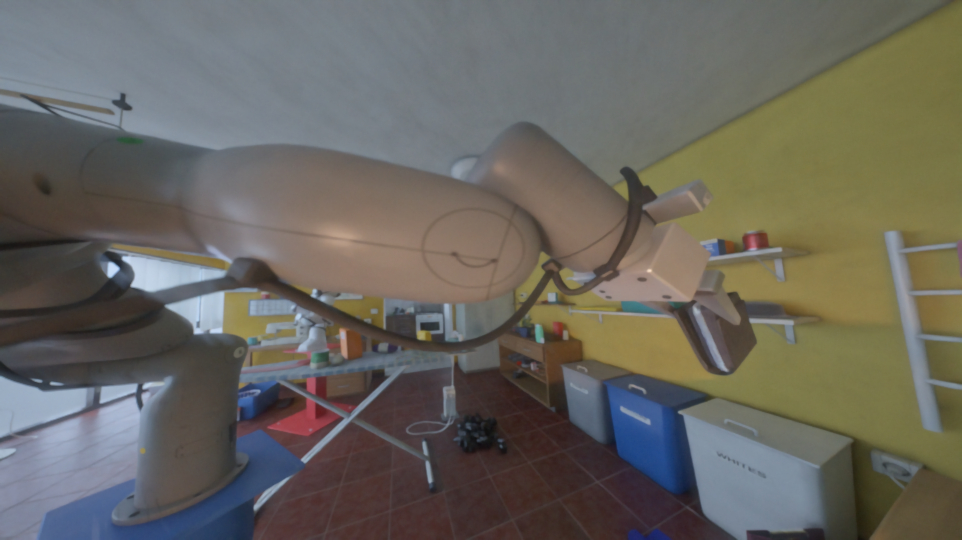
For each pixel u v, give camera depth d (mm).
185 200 92
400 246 82
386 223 79
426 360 1180
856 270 798
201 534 304
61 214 101
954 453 661
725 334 212
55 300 199
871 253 772
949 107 659
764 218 995
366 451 1420
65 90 808
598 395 1434
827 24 700
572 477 1170
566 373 1690
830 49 773
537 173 126
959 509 292
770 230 980
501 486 1126
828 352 853
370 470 1258
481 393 2249
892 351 742
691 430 969
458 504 1033
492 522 946
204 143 1134
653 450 1125
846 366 819
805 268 897
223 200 77
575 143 1211
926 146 689
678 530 893
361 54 748
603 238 147
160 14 632
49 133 94
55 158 92
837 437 799
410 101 929
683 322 235
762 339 1007
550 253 177
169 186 99
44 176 93
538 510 994
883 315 755
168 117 973
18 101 880
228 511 303
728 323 218
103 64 756
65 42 691
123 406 2180
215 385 341
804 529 670
